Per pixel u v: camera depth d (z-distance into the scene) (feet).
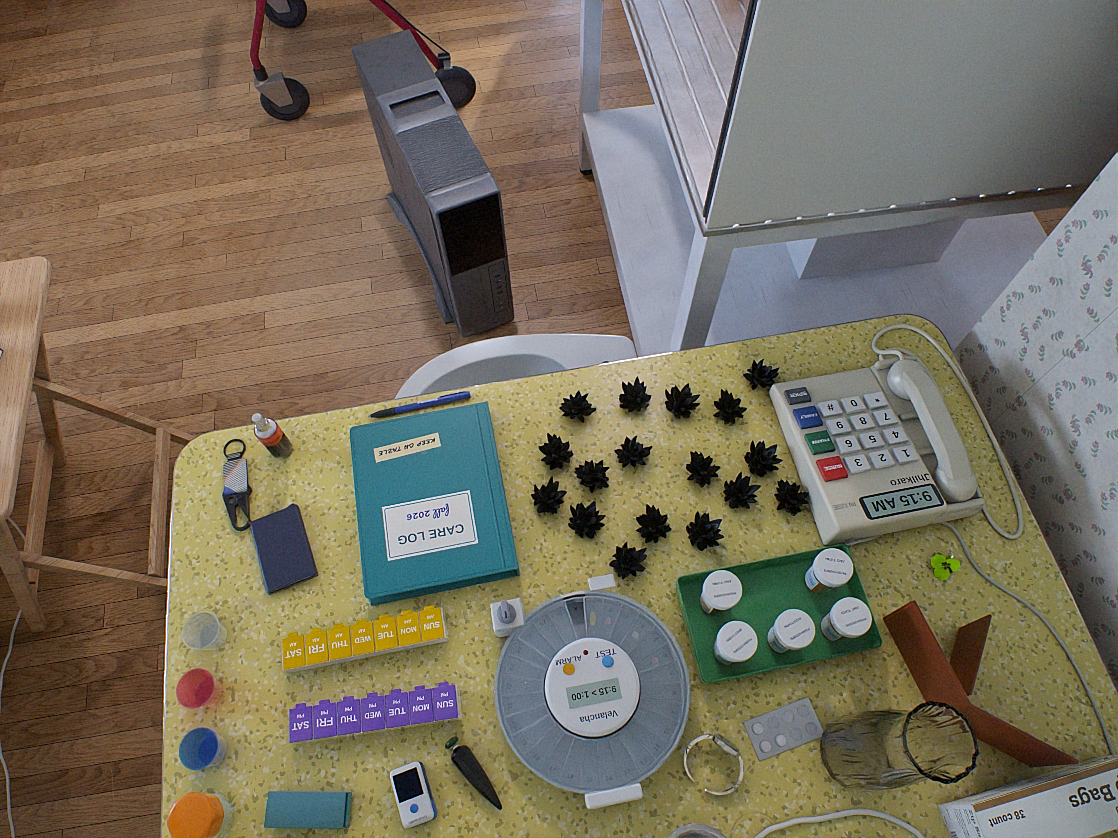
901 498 2.897
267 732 2.734
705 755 2.676
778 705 2.749
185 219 7.109
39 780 4.849
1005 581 2.943
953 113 2.853
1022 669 2.785
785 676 2.796
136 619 5.347
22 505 5.771
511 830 2.575
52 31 8.545
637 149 6.354
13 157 7.574
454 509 3.013
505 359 4.587
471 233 5.300
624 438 3.266
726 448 3.235
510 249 6.855
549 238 6.906
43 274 4.087
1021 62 2.669
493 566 2.904
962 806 2.413
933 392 3.058
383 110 5.465
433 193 5.044
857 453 3.033
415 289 6.665
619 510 3.114
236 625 2.919
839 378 3.266
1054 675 2.771
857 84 2.661
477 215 5.173
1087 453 2.928
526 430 3.292
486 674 2.821
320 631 2.826
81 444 6.011
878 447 3.041
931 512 2.873
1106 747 2.648
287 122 7.697
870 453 3.009
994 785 2.603
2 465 3.546
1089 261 2.751
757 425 3.284
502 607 2.725
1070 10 2.489
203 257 6.886
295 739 2.648
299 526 3.061
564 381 3.403
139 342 6.462
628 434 3.275
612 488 3.160
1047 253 2.959
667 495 3.141
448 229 5.167
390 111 5.427
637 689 2.644
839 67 2.582
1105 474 2.851
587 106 6.528
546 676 2.675
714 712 2.743
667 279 5.712
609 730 2.582
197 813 2.441
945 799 2.588
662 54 3.799
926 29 2.486
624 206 6.059
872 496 2.910
